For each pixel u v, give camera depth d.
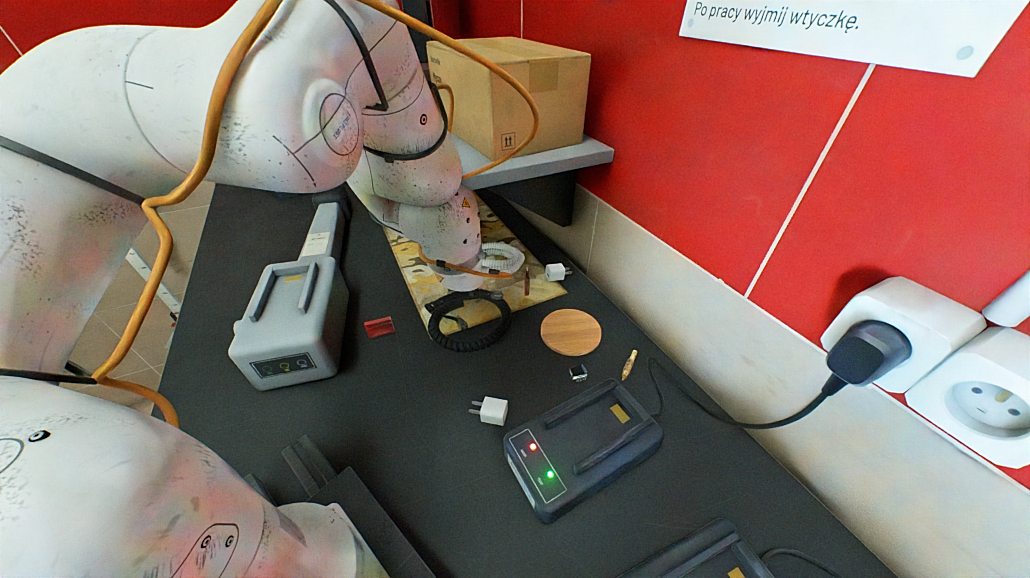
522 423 0.482
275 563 0.212
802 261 0.369
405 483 0.423
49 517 0.119
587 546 0.379
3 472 0.121
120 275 1.227
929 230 0.281
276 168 0.184
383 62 0.233
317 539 0.282
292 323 0.492
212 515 0.166
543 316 0.637
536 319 0.631
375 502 0.374
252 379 0.489
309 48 0.183
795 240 0.369
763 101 0.358
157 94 0.172
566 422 0.441
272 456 0.445
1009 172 0.240
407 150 0.294
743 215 0.410
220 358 0.558
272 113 0.169
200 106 0.169
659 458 0.449
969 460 0.300
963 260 0.270
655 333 0.609
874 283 0.321
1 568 0.113
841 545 0.383
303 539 0.252
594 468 0.400
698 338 0.526
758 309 0.428
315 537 0.282
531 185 0.640
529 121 0.505
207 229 0.840
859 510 0.393
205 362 0.552
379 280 0.707
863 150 0.302
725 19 0.365
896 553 0.373
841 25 0.290
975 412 0.261
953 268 0.276
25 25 0.860
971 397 0.261
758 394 0.463
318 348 0.487
